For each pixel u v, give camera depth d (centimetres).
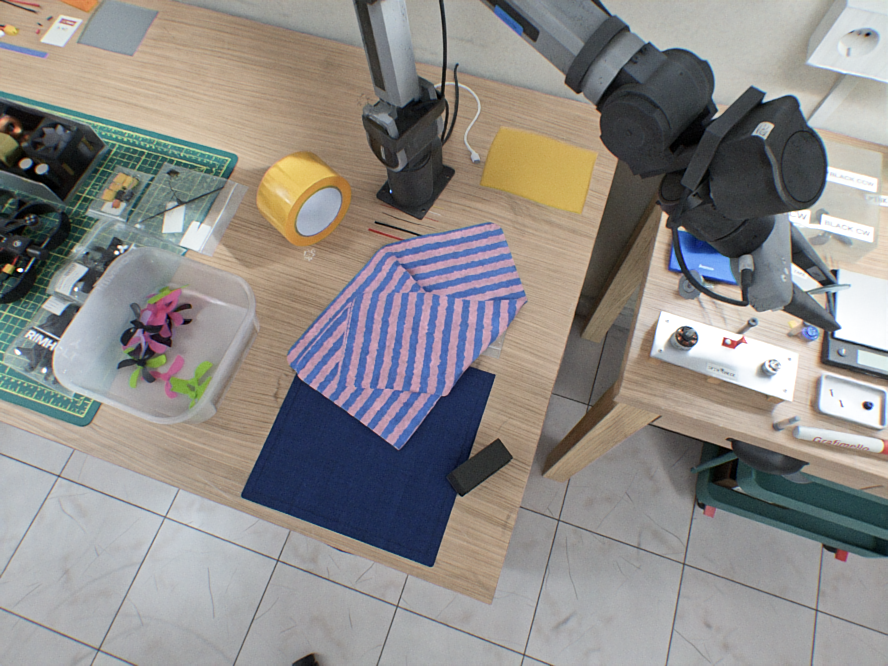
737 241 46.8
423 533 66.0
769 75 77.6
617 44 40.7
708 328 65.9
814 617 128.6
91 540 136.4
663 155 41.4
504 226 81.6
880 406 64.7
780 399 63.6
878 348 65.9
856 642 126.7
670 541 135.0
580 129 88.0
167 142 87.5
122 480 141.6
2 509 139.3
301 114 89.7
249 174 85.4
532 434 70.4
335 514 66.9
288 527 66.6
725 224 45.2
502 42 87.1
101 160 86.3
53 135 82.3
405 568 64.8
